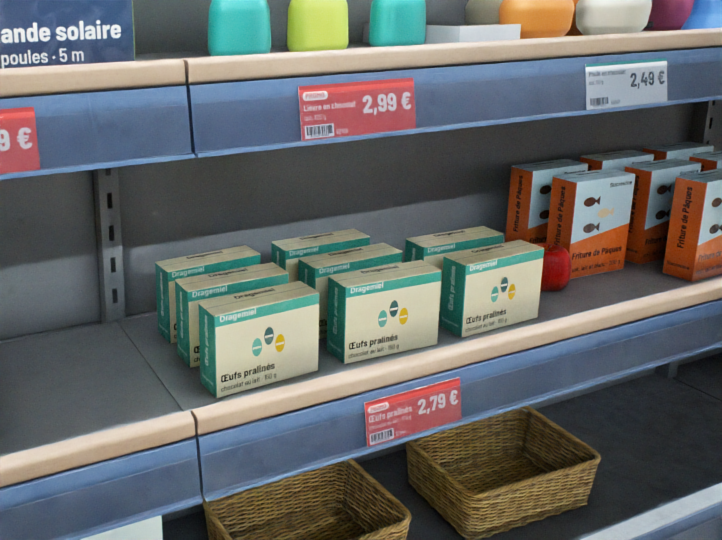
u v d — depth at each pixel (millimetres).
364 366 944
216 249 1177
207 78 727
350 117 790
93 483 774
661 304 1089
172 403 869
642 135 1507
